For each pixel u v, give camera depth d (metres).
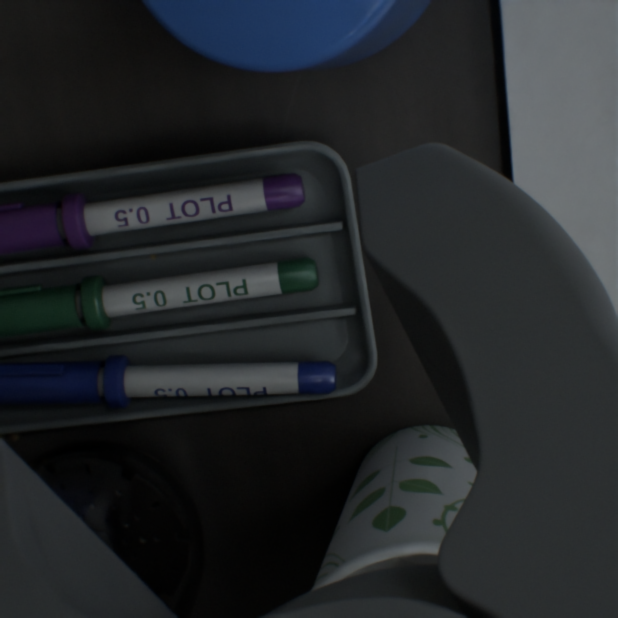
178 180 0.389
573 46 0.360
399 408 0.412
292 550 0.433
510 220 0.144
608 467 0.111
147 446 0.425
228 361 0.408
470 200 0.152
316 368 0.393
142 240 0.397
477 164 0.161
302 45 0.268
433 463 0.373
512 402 0.120
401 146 0.383
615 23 0.357
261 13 0.266
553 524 0.109
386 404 0.411
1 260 0.404
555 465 0.113
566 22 0.358
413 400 0.410
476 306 0.133
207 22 0.268
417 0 0.318
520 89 0.366
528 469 0.114
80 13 0.379
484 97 0.375
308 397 0.400
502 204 0.148
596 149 0.369
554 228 0.141
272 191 0.376
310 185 0.386
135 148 0.391
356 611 0.111
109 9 0.378
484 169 0.158
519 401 0.120
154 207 0.379
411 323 0.154
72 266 0.402
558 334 0.124
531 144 0.371
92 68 0.384
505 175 0.383
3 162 0.397
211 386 0.396
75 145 0.393
